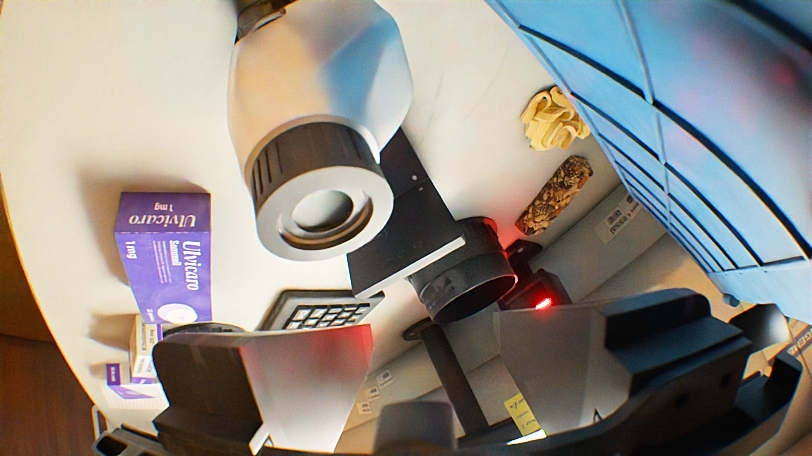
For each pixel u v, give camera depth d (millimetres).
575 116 245
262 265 259
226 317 300
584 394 59
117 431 51
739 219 69
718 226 97
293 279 295
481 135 242
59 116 88
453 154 248
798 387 202
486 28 167
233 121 66
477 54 181
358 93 69
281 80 66
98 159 120
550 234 476
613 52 60
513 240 431
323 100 63
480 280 305
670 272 396
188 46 109
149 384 289
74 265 155
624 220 435
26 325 1047
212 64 122
